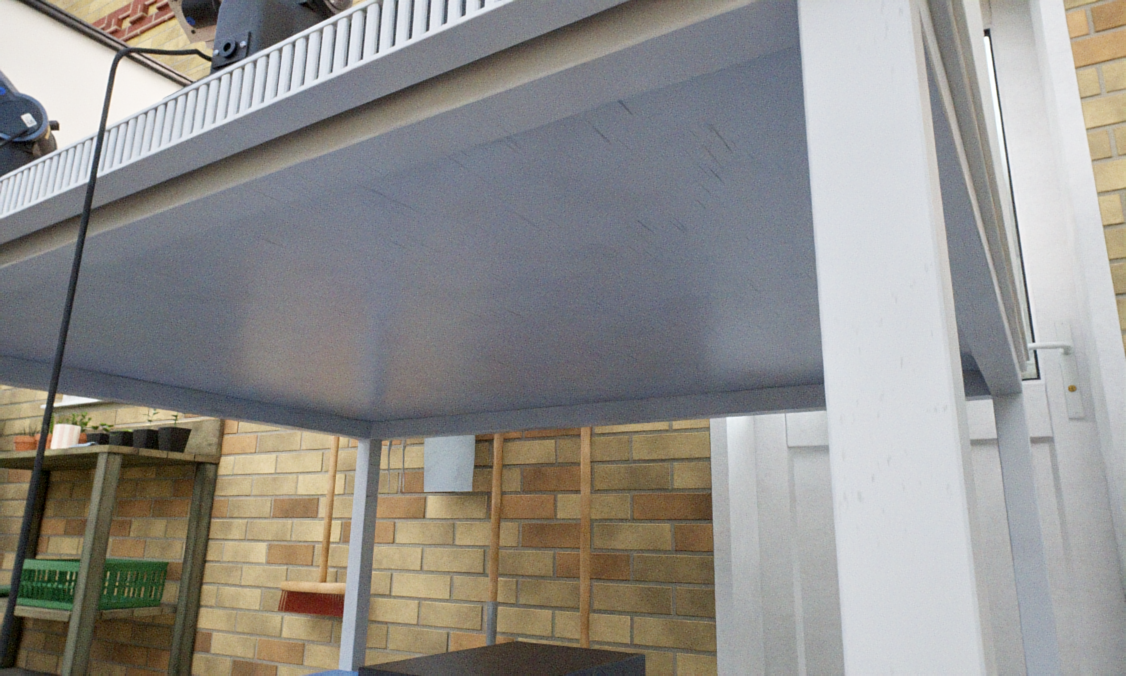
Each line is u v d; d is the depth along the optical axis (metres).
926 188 0.296
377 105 0.490
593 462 2.079
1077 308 1.798
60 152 0.635
